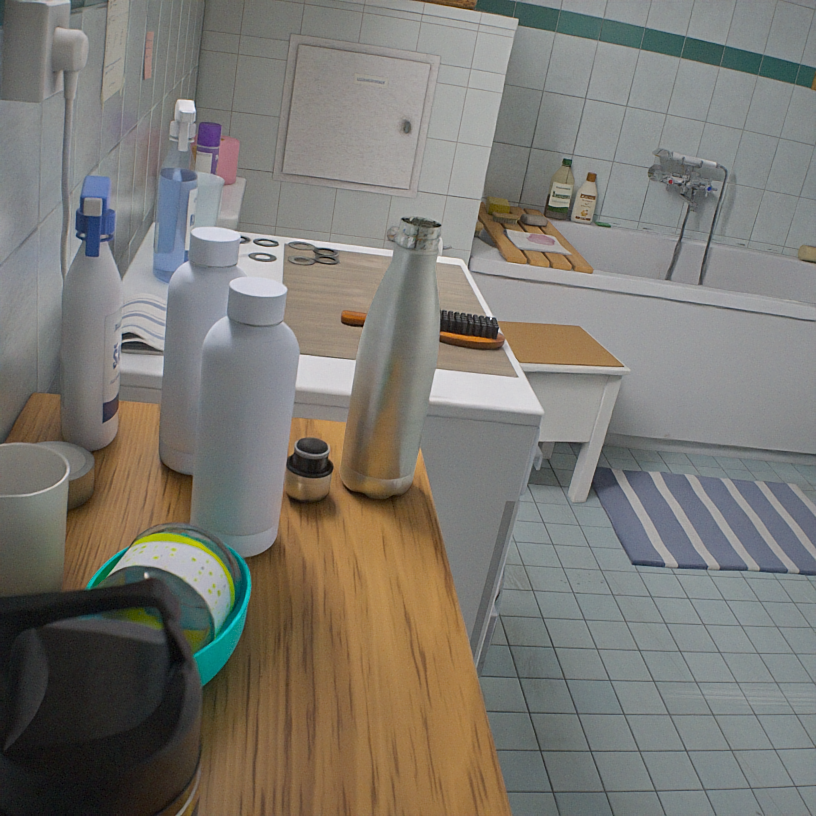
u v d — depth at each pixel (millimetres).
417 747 578
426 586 735
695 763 1752
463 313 1238
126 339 1026
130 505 766
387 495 836
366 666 639
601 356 2462
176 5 1671
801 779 1745
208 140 1801
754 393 2927
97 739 250
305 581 715
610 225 3277
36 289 897
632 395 2879
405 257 754
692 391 2897
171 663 266
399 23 2286
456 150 2456
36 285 895
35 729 250
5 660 250
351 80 2328
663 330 2787
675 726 1844
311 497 808
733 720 1882
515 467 1103
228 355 644
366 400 798
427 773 559
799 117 3209
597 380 2437
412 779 553
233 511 696
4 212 748
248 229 2491
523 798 1612
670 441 3007
